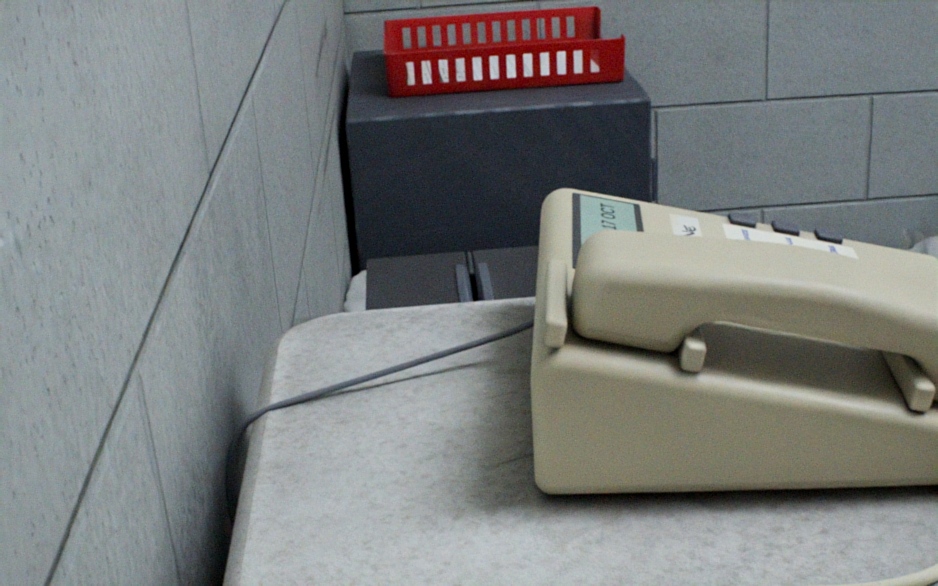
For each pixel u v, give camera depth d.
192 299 0.548
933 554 0.427
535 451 0.466
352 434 0.530
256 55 0.847
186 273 0.539
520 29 1.995
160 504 0.451
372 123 1.687
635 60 2.189
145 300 0.454
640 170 1.742
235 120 0.724
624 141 1.724
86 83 0.391
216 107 0.656
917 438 0.450
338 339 0.618
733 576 0.424
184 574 0.481
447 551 0.448
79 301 0.366
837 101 2.245
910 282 0.468
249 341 0.715
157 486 0.448
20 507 0.297
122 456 0.401
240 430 0.553
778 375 0.459
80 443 0.354
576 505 0.471
